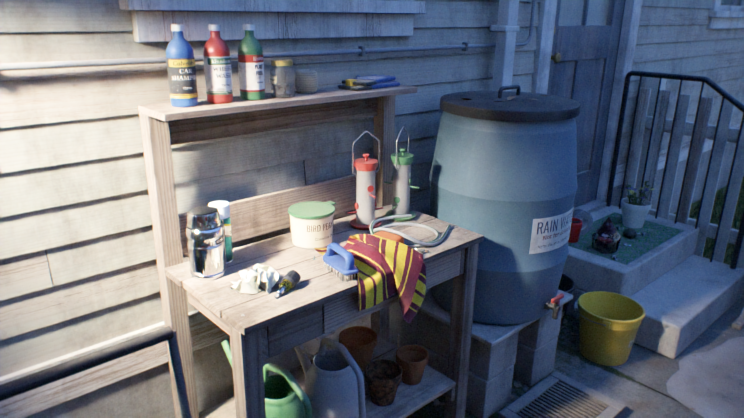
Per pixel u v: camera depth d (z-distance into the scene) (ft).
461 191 7.056
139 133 5.569
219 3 5.571
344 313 5.558
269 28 6.134
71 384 5.671
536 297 7.416
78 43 5.023
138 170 5.655
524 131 6.677
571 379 8.430
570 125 6.964
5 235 5.011
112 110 5.335
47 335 5.472
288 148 6.791
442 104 7.274
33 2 4.720
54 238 5.277
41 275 5.288
